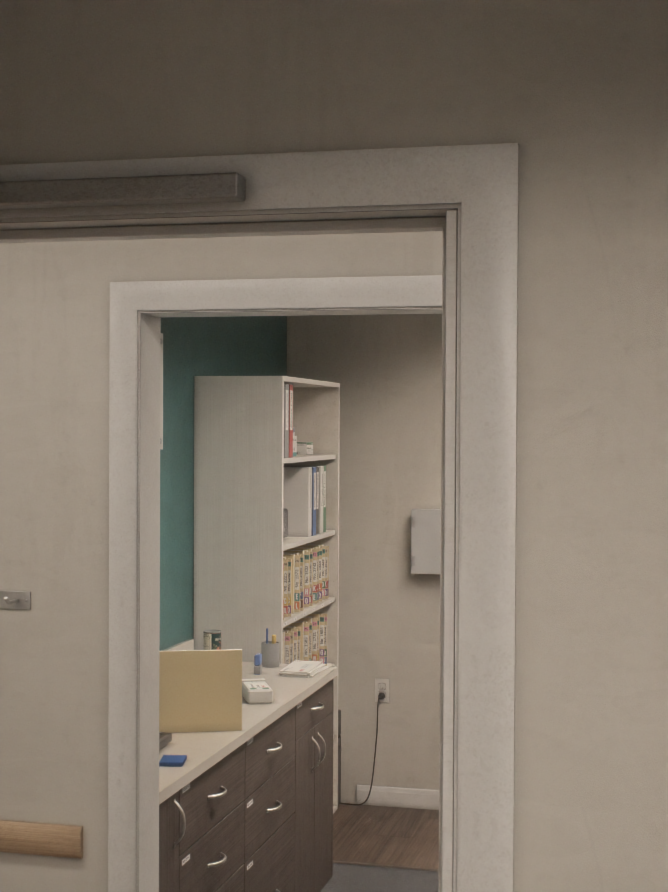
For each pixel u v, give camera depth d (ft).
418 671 22.037
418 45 5.166
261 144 5.313
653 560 4.991
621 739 5.026
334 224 5.412
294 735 15.836
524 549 5.099
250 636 18.050
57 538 10.219
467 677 5.121
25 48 5.537
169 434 17.332
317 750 16.859
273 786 15.027
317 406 20.947
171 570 17.442
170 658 13.742
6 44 5.556
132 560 10.050
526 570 5.098
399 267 9.592
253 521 18.020
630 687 5.016
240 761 13.879
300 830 16.126
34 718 10.282
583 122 5.028
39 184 5.368
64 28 5.497
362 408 22.193
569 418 5.054
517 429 5.099
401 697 22.107
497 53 5.097
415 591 22.031
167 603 17.315
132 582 10.052
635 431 4.999
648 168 4.976
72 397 10.176
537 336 5.077
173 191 5.240
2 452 10.314
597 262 5.023
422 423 21.969
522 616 5.104
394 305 9.578
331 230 5.419
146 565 10.194
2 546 10.324
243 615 18.069
